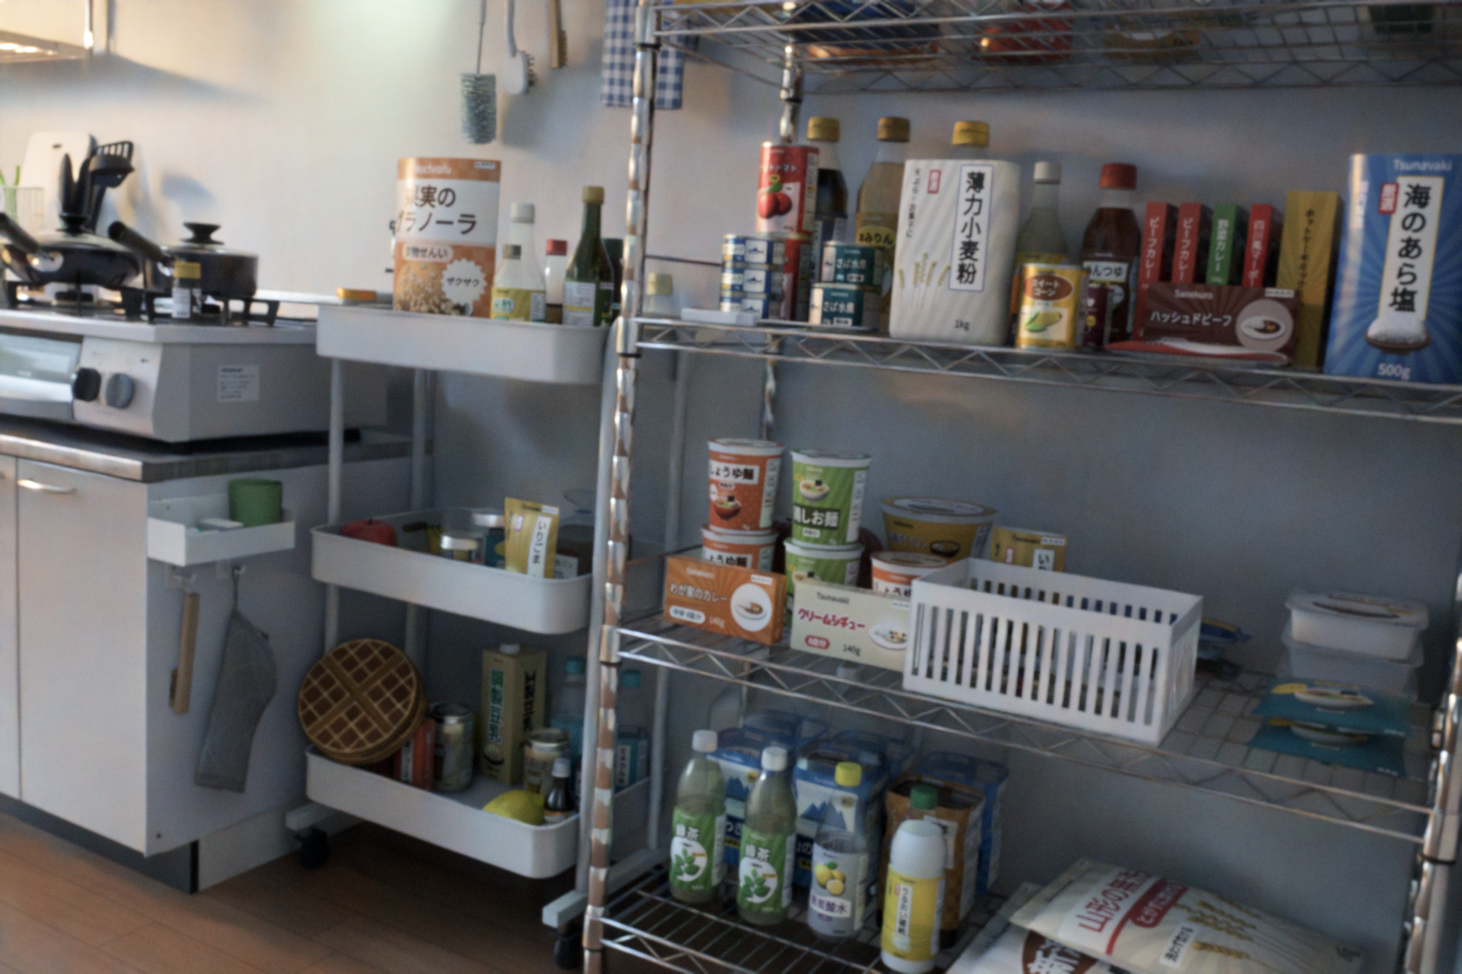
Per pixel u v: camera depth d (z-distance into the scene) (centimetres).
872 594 140.4
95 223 240.9
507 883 191.0
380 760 180.3
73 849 191.4
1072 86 154.0
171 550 164.1
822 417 176.9
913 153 167.1
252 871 188.8
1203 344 117.9
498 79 199.5
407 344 166.9
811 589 143.4
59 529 177.2
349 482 196.3
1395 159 107.7
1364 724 113.3
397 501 205.9
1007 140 160.9
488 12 199.4
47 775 183.8
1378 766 113.0
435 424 212.0
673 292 187.0
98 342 173.5
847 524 148.7
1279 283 132.8
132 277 199.2
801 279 157.9
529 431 202.4
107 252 192.0
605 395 159.4
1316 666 131.0
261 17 224.1
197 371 172.3
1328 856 149.3
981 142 154.3
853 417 174.6
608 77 181.2
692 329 180.5
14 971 157.5
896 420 171.5
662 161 186.1
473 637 211.9
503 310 161.2
